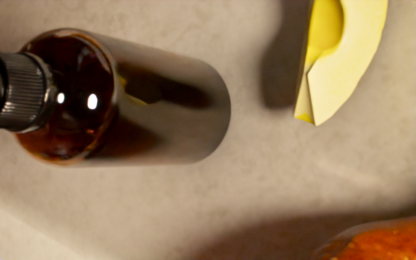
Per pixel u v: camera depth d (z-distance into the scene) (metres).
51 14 0.337
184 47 0.305
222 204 0.294
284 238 0.281
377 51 0.269
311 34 0.259
